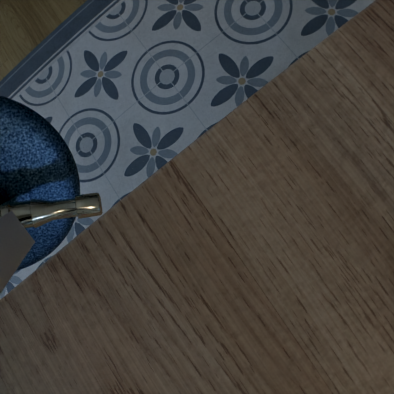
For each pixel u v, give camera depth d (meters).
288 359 0.193
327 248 0.193
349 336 0.186
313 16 0.960
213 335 0.204
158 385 0.209
